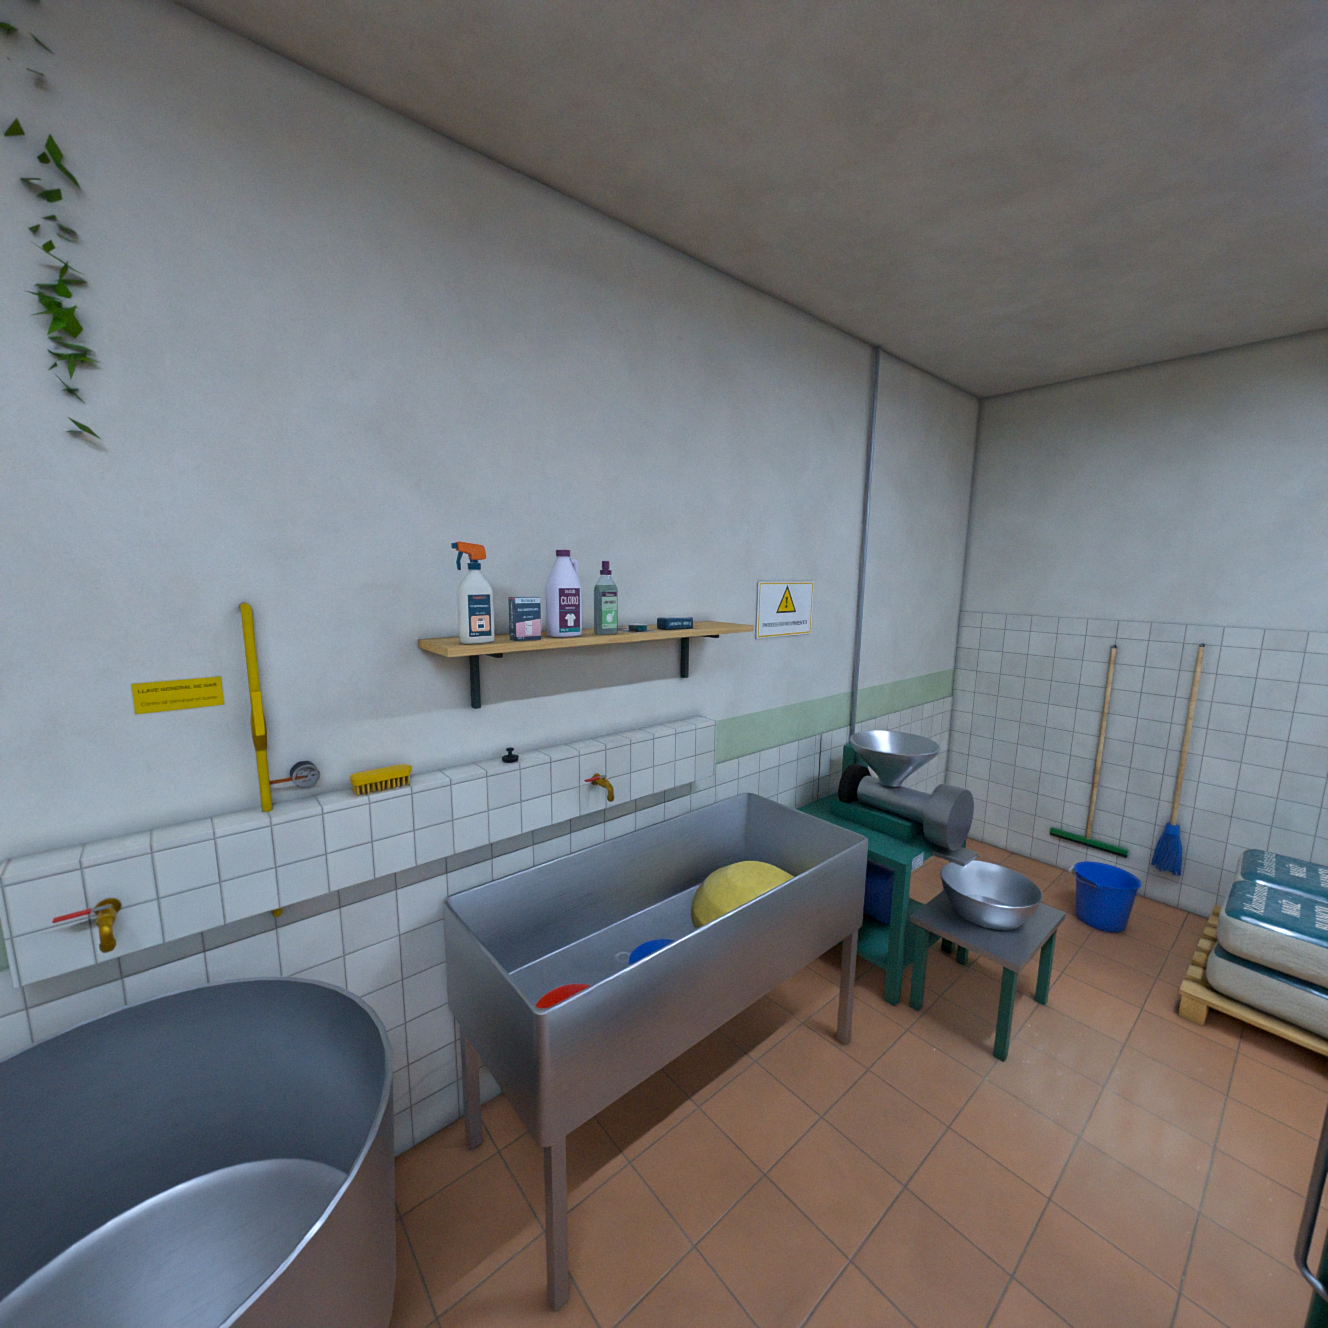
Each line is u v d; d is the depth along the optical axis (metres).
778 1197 1.739
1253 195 1.763
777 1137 1.924
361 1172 0.936
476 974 1.578
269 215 1.348
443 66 1.347
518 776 1.849
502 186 1.678
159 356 1.258
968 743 4.087
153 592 1.302
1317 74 1.338
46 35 1.101
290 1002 1.352
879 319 2.654
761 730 2.782
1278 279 2.254
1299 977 2.231
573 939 2.098
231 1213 1.302
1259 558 2.922
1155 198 1.783
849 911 2.165
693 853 2.457
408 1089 1.842
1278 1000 2.273
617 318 1.980
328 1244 0.864
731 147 1.592
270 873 1.435
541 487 1.879
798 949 1.968
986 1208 1.717
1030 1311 1.477
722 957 1.703
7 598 1.161
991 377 3.409
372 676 1.622
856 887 2.176
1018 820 3.886
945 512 3.716
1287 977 2.272
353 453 1.521
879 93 1.407
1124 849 3.437
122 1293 1.157
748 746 2.734
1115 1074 2.186
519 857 1.995
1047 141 1.555
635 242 1.988
